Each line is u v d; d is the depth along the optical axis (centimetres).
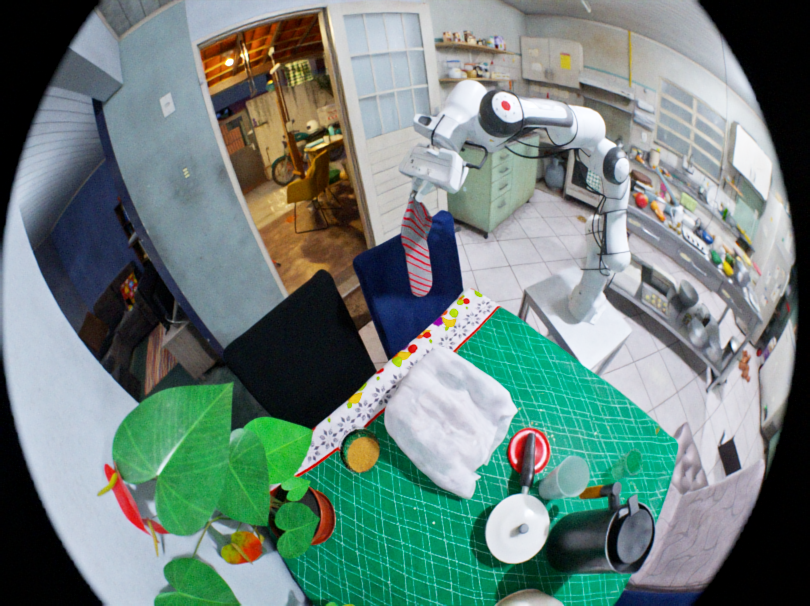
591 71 182.8
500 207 226.6
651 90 124.8
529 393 64.5
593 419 53.6
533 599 24.3
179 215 105.0
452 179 47.8
